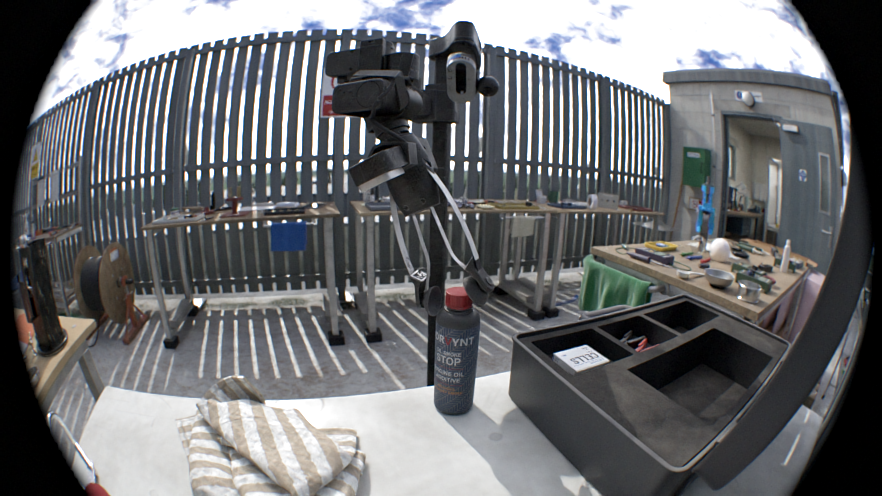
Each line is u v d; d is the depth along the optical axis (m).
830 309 0.088
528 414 0.451
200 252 2.354
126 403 0.328
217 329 2.089
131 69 1.647
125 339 1.580
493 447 0.399
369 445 0.395
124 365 1.356
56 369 0.228
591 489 0.305
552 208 2.491
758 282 0.696
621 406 0.323
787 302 1.249
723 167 2.875
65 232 1.351
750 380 0.378
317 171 2.547
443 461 0.374
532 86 2.938
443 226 0.910
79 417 0.705
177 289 2.330
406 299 2.902
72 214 1.693
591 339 0.522
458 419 0.458
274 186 2.461
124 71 1.630
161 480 0.225
